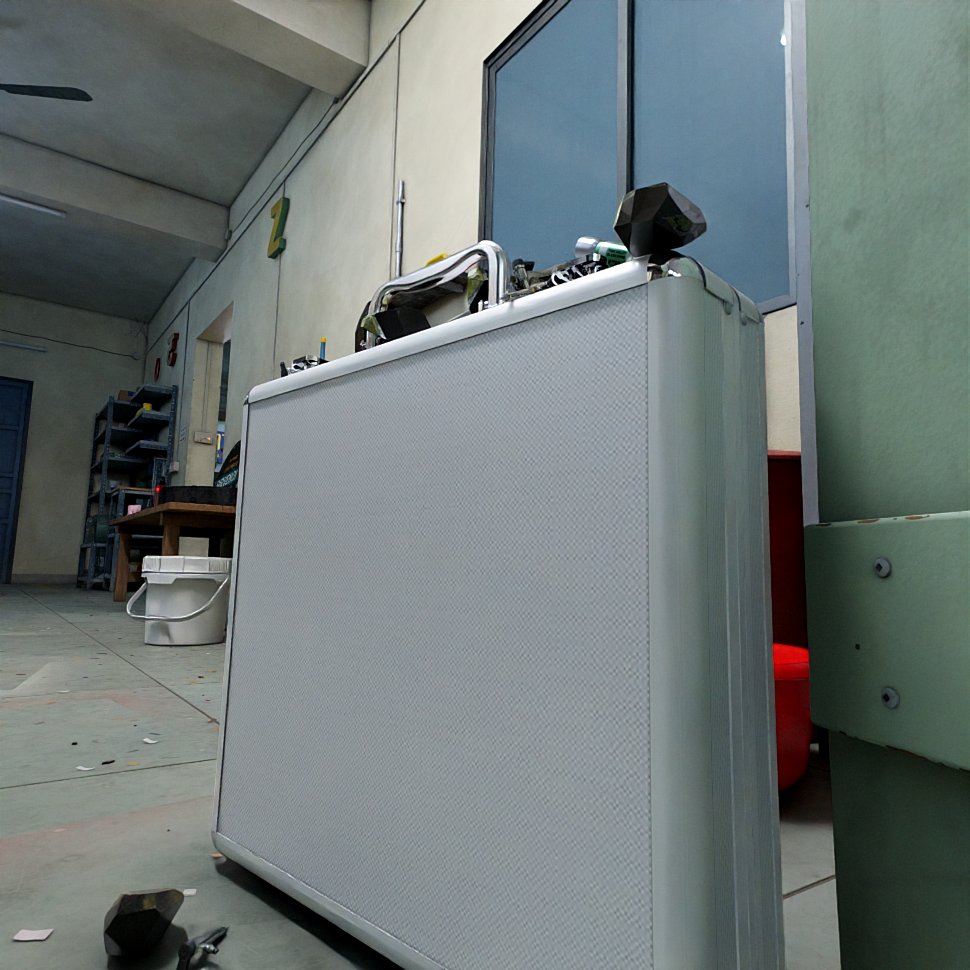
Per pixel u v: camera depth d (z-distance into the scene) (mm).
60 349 7684
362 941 401
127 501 7898
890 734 271
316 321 3748
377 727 410
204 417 6068
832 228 343
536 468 347
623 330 320
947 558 252
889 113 314
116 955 409
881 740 275
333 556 461
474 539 372
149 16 3670
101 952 412
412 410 420
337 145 3731
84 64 4036
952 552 250
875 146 320
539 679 332
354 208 3462
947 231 281
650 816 285
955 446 271
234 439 4830
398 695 400
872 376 313
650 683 290
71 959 405
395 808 391
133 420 6699
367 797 409
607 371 324
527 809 328
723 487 316
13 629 2353
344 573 450
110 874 513
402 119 3105
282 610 497
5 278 7085
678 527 292
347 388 471
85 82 4183
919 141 297
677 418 298
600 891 297
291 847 456
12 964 400
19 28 3794
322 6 3362
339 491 464
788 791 757
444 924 356
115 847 561
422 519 403
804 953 431
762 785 322
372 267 3221
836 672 299
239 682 527
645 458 305
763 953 309
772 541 1016
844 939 312
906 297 298
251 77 4080
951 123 283
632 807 291
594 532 319
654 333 308
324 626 459
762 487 345
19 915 454
